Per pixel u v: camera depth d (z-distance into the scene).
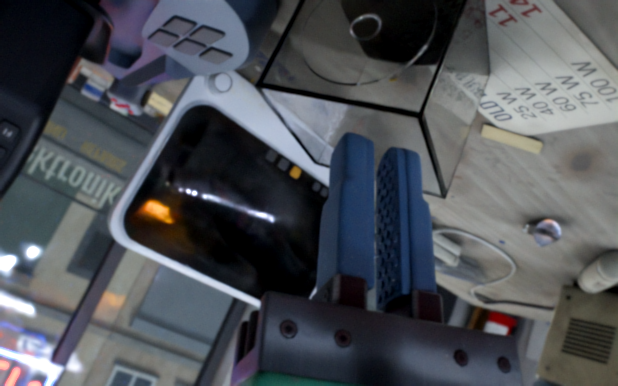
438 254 0.565
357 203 0.156
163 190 0.372
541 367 0.510
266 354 0.115
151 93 0.507
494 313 2.549
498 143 0.328
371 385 0.120
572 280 0.536
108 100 1.828
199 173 0.386
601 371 0.463
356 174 0.163
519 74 0.251
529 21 0.215
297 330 0.121
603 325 0.482
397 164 0.173
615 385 0.447
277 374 0.113
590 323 0.492
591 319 0.494
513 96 0.271
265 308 0.121
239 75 0.394
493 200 0.422
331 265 0.148
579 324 0.501
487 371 0.133
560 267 0.512
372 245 0.151
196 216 0.391
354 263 0.145
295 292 0.458
